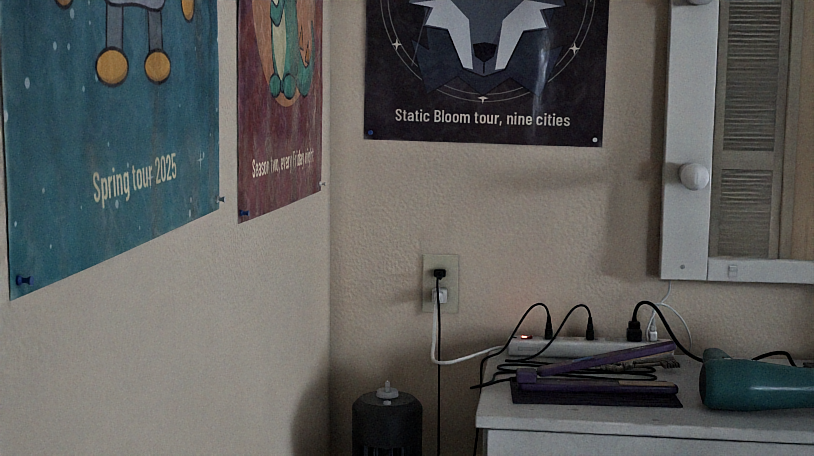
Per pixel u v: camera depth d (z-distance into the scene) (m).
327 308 2.187
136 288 1.155
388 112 2.147
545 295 2.153
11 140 0.873
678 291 2.120
